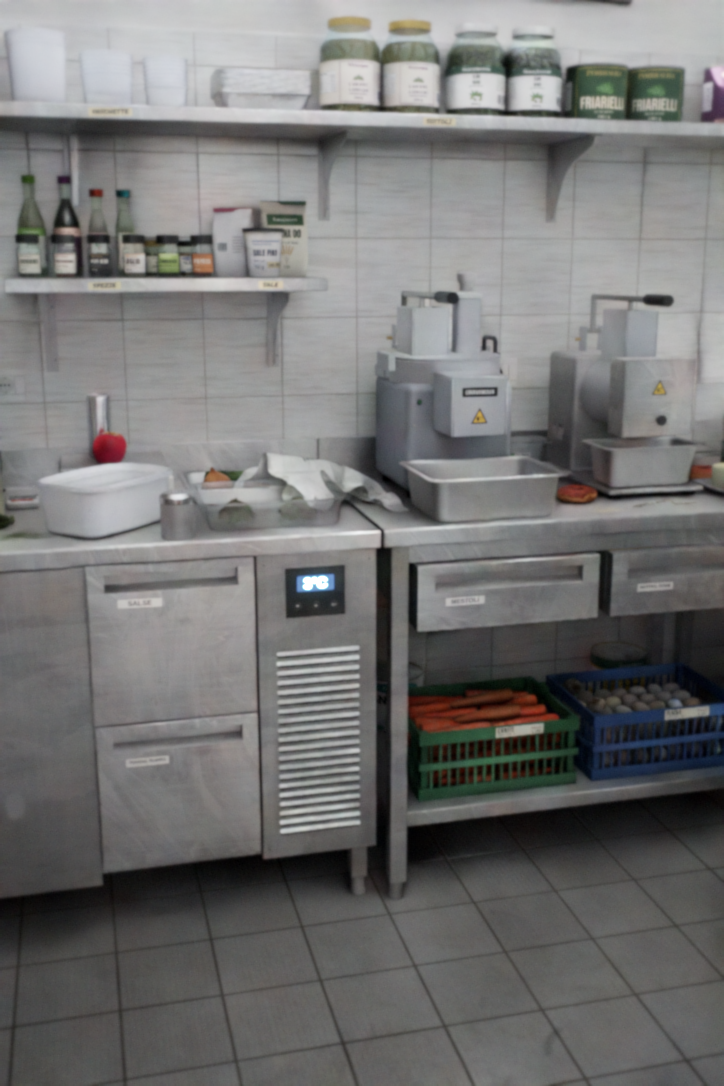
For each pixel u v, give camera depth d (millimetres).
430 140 2937
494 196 3045
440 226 3028
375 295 3028
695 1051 2170
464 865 2841
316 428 3071
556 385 3035
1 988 2361
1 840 2384
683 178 3164
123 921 2600
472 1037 2209
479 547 2539
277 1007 2299
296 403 3042
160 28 2752
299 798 2556
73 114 2473
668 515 2600
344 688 2517
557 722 2737
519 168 3045
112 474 2535
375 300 3031
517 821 3064
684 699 3023
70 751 2377
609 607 2635
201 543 2349
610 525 2569
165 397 2954
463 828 3027
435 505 2499
